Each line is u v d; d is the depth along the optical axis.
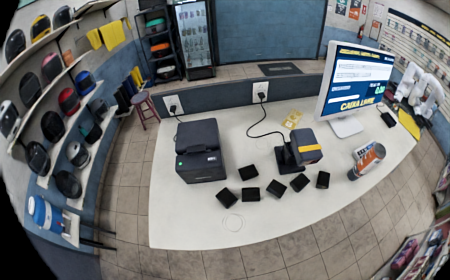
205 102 0.681
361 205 1.012
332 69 0.402
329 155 0.526
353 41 3.382
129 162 1.409
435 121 1.319
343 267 0.574
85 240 0.375
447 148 0.868
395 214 0.777
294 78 0.697
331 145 0.562
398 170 1.178
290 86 0.727
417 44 1.487
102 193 1.023
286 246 0.861
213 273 0.674
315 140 0.368
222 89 0.653
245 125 0.656
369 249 0.616
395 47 2.210
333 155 0.525
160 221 0.339
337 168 0.480
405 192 0.916
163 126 0.648
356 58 0.393
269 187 0.420
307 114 0.704
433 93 0.482
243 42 2.948
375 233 0.724
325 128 0.633
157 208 0.371
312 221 0.348
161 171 0.478
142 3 1.654
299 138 0.374
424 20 0.995
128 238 0.752
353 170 0.413
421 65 1.549
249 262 0.769
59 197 0.366
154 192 0.413
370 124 0.639
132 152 1.520
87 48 1.012
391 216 0.784
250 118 0.687
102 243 0.565
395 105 0.725
